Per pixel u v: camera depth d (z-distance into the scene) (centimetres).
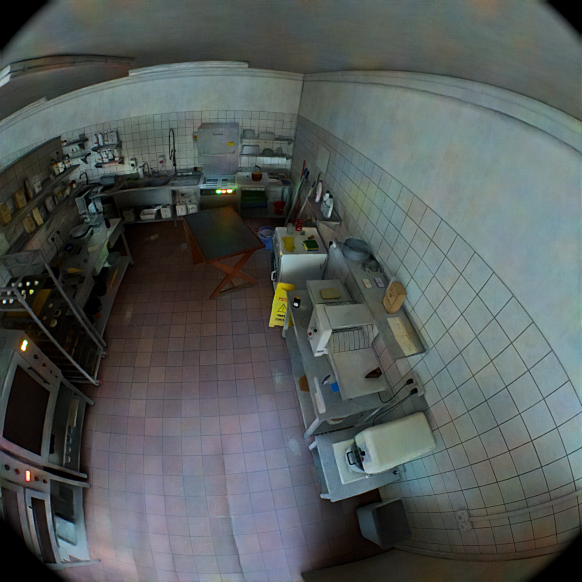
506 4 11.5
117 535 106.2
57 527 70.4
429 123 119.6
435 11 29.7
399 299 149.3
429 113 117.3
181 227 445.2
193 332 288.3
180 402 223.8
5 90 37.0
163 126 353.5
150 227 434.8
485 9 17.7
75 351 187.0
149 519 131.2
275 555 130.2
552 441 52.0
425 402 138.8
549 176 58.7
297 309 234.3
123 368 234.5
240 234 319.0
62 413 143.7
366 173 200.6
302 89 362.6
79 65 63.7
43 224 169.4
